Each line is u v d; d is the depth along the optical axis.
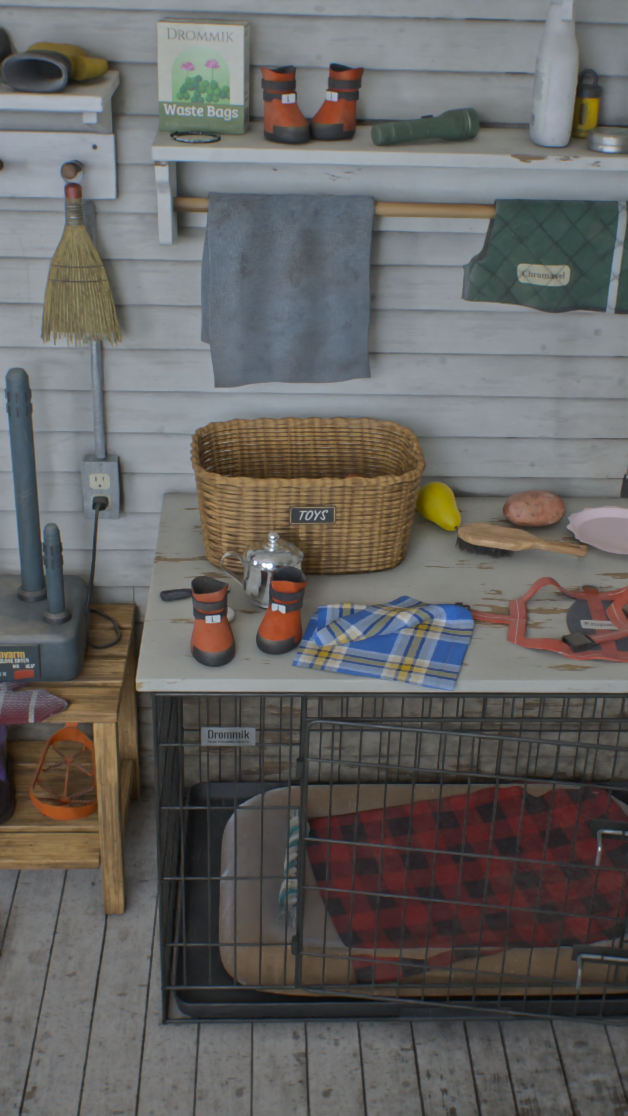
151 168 2.104
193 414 2.291
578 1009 2.136
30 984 2.178
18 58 1.800
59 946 2.255
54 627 2.182
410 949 2.157
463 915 2.270
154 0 1.985
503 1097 2.009
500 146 1.951
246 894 2.267
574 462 2.362
